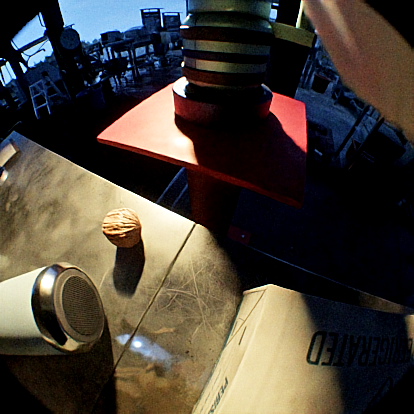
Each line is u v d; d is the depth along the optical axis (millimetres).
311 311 82
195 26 134
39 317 63
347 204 1294
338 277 962
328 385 54
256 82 197
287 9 522
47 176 233
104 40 2069
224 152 216
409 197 1253
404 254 1011
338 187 1394
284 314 82
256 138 236
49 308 70
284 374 63
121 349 121
